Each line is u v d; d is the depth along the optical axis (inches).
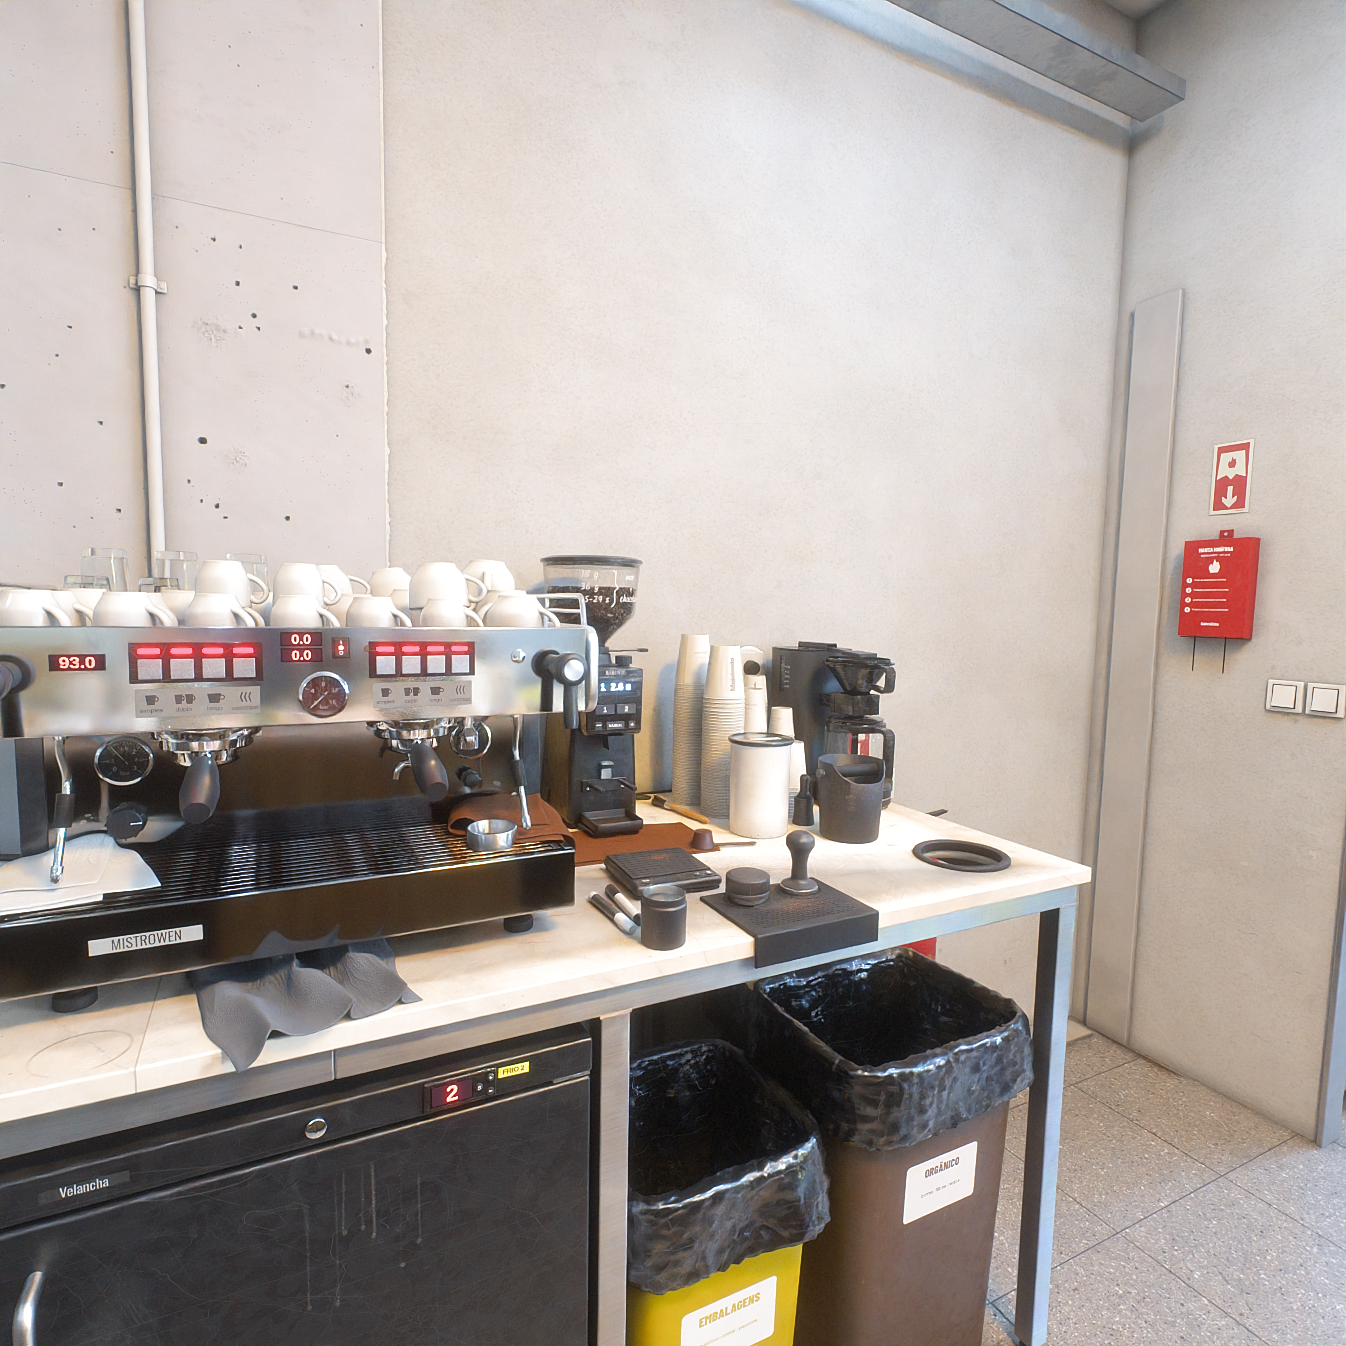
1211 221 86.30
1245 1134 80.71
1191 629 87.44
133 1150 29.45
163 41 50.91
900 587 84.06
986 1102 51.07
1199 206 87.37
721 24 69.02
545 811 45.47
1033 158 87.33
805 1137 46.65
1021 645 93.39
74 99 49.14
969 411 86.33
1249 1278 63.18
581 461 66.74
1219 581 84.74
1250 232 82.93
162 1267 30.12
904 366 81.65
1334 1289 62.29
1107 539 97.91
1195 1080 89.92
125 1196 29.69
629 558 59.54
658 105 67.05
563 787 60.63
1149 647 92.77
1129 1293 61.59
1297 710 79.88
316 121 55.20
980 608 89.76
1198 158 87.34
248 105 53.30
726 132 70.15
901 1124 47.69
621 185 66.19
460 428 62.00
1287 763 81.09
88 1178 28.76
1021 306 88.50
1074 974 103.45
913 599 85.04
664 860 49.91
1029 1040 52.67
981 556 89.10
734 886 44.59
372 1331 34.04
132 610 32.62
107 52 49.67
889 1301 50.62
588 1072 37.88
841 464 79.10
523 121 62.11
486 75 60.56
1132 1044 96.62
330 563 58.08
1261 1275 63.49
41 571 50.43
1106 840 98.17
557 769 62.14
